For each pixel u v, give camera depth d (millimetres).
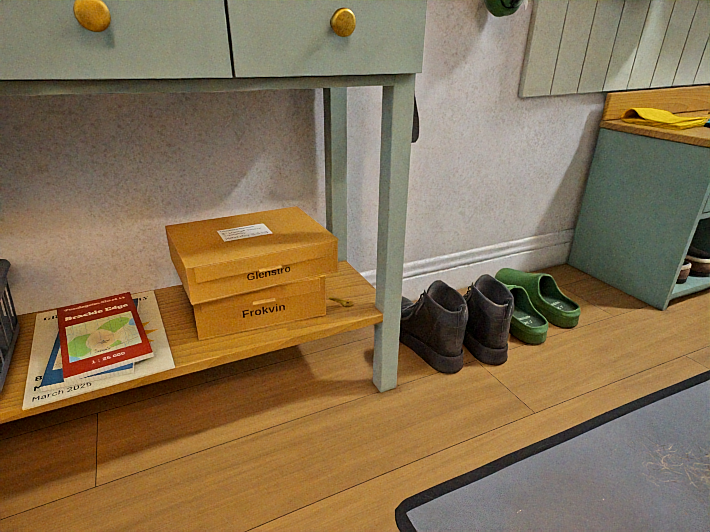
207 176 992
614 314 1324
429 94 1141
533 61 1211
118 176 920
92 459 862
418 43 708
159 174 950
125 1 538
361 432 921
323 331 886
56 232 914
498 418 960
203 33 582
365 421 947
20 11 505
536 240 1511
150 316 910
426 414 967
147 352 780
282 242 844
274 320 889
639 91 1398
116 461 858
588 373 1093
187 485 813
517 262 1505
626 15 1281
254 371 1082
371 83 724
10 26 506
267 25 609
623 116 1372
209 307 823
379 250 895
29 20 510
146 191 953
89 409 973
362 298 988
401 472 840
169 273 1042
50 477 829
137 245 988
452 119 1199
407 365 1107
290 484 815
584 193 1498
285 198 1088
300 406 983
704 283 1389
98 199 922
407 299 1259
